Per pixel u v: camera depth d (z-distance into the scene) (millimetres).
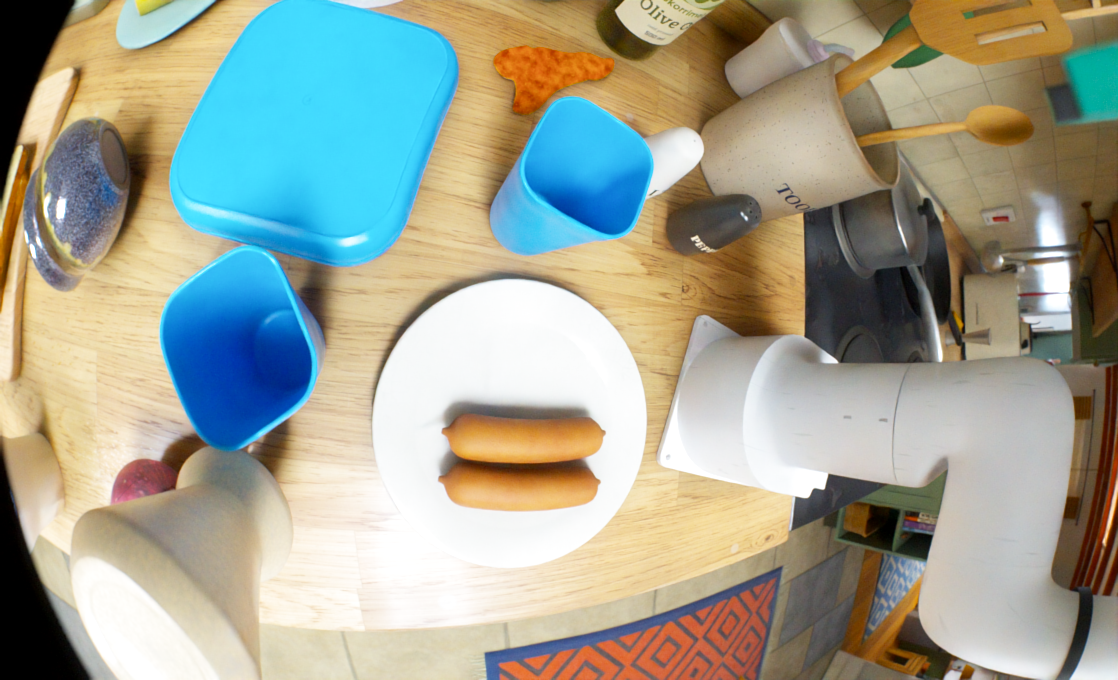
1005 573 119
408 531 205
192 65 105
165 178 109
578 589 269
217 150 122
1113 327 952
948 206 772
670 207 340
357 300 199
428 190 225
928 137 546
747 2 362
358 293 199
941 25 159
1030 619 96
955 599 133
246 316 139
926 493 1626
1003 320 874
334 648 705
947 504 170
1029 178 553
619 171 221
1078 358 1169
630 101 321
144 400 102
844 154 260
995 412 157
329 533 174
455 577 218
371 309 204
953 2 148
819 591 2133
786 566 1905
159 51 77
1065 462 125
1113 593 1320
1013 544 122
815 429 246
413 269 220
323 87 160
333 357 188
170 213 116
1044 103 351
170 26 72
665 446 317
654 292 325
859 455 222
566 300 263
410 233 219
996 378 165
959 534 150
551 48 277
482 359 237
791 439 263
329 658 684
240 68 121
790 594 1938
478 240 245
